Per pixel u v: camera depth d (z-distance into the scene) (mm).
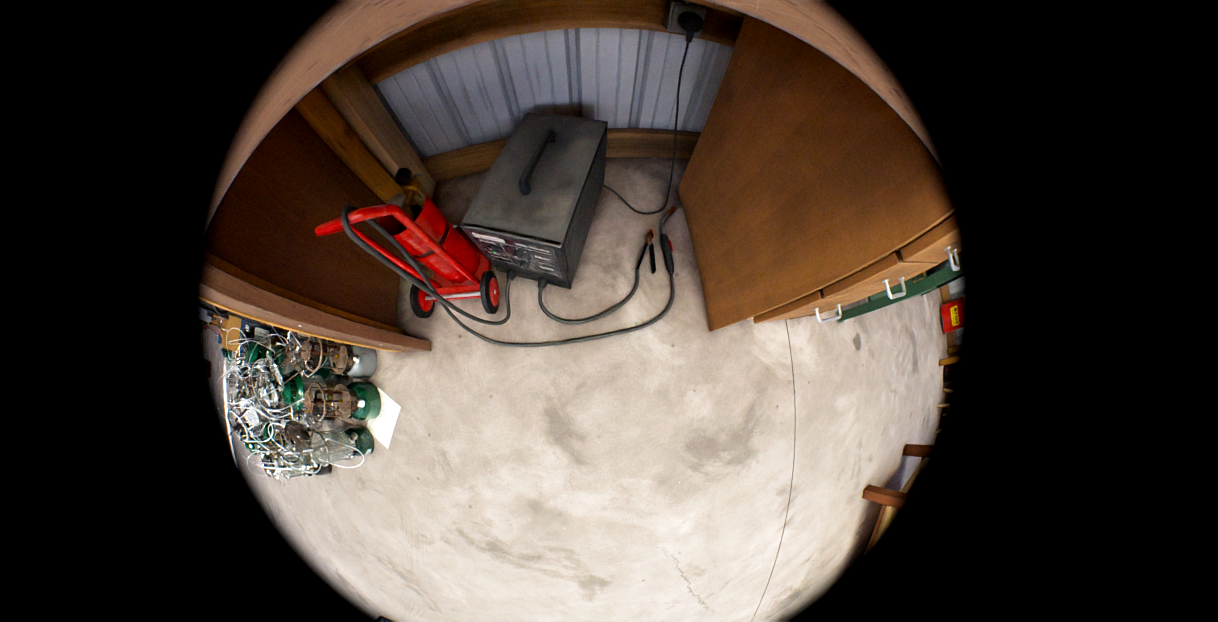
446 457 727
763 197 469
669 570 574
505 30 449
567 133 669
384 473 692
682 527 636
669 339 827
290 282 373
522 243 596
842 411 697
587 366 811
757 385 768
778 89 306
